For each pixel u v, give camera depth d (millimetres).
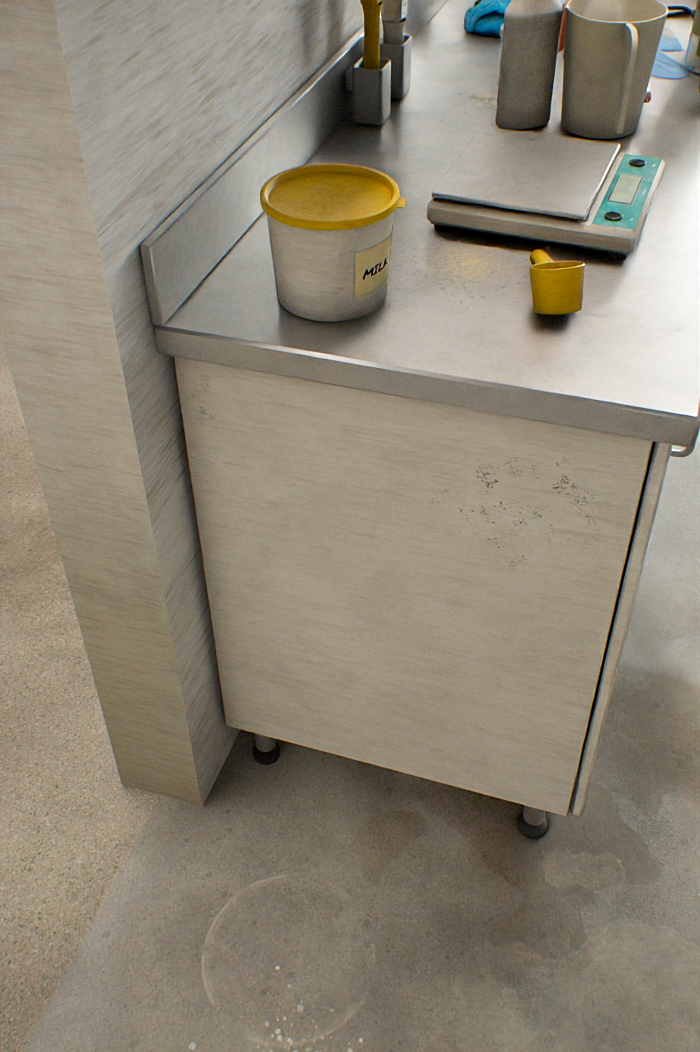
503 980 1510
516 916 1582
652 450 1176
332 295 1172
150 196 1142
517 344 1161
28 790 1755
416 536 1307
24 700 1899
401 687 1510
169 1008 1483
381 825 1700
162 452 1301
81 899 1607
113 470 1269
